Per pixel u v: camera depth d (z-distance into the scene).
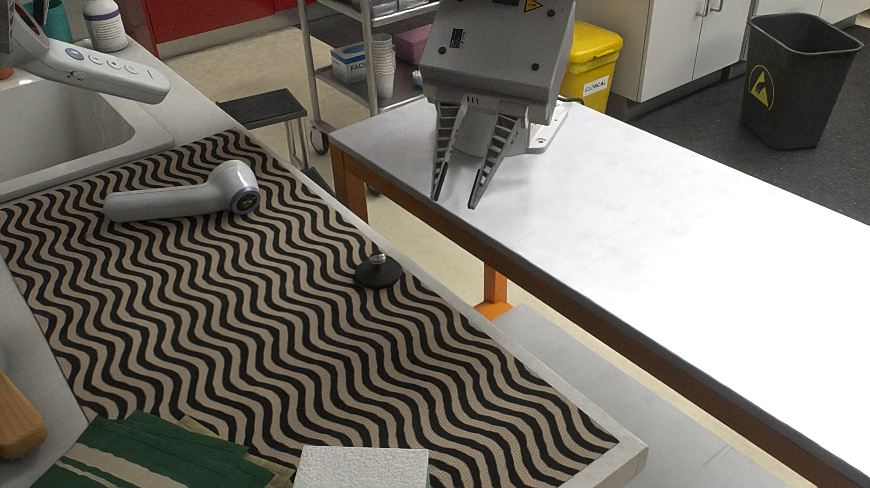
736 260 0.948
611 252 0.969
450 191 1.101
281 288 0.749
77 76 0.602
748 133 2.807
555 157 1.172
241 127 1.041
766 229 1.000
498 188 1.104
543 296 0.967
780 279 0.915
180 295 0.745
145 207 0.832
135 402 0.632
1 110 1.151
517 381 0.638
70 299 0.746
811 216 1.021
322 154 2.759
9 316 0.729
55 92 1.187
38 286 0.764
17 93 1.155
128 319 0.718
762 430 0.764
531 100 0.607
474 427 0.599
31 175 0.926
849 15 3.462
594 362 1.423
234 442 0.594
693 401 0.826
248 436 0.599
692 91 3.109
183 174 0.939
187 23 3.493
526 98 0.608
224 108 2.227
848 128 2.815
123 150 0.971
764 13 3.014
